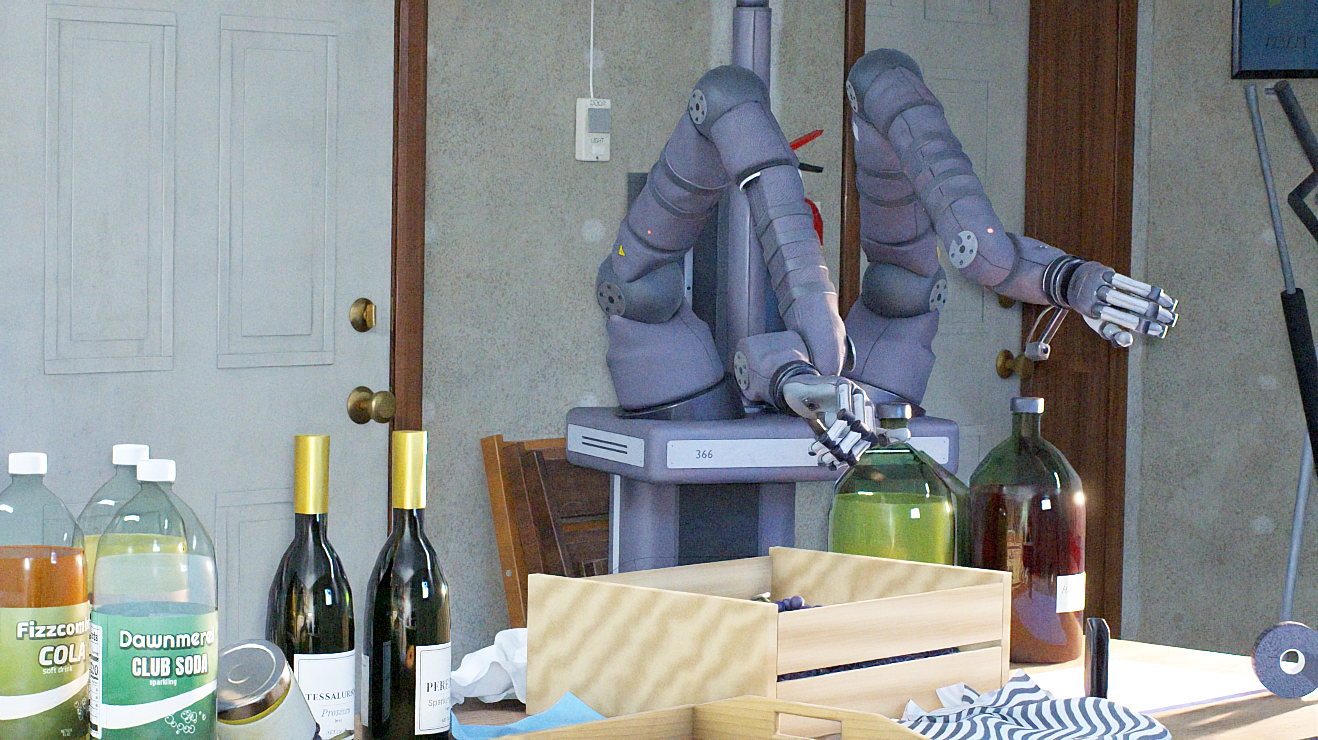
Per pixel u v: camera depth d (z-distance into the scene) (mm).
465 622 5600
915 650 3415
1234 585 6912
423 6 5433
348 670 3158
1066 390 7023
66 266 4947
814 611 3282
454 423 5556
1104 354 6952
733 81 3964
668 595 3312
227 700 2889
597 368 5805
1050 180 7035
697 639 3288
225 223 5165
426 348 5499
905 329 4352
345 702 3156
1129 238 6957
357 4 5347
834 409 3708
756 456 4206
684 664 3301
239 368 5205
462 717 3426
